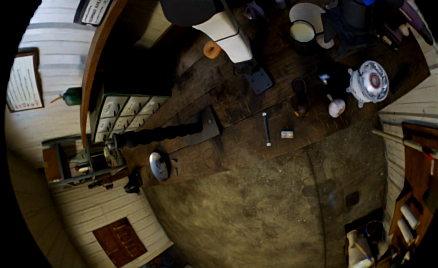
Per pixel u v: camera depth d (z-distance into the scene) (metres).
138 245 1.929
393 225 0.281
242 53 0.302
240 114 0.517
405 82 0.177
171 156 0.732
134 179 0.989
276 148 0.465
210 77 0.561
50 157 0.482
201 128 0.582
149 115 0.771
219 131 0.552
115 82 0.419
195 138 0.614
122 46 0.359
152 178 0.883
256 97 0.481
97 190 1.834
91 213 1.473
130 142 0.308
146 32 0.463
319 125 0.388
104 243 1.323
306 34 0.288
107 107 0.450
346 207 0.961
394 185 0.522
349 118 0.333
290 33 0.309
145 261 1.795
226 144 0.557
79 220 1.144
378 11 0.165
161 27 0.481
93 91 0.527
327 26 0.190
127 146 0.308
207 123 0.575
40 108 0.261
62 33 0.151
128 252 1.632
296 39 0.305
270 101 0.460
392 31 0.129
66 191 1.163
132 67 0.509
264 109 0.475
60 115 0.473
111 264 1.126
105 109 0.453
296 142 0.430
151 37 0.508
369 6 0.069
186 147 0.665
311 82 0.386
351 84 0.305
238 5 0.460
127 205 2.275
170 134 0.439
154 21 0.428
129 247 1.730
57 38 0.143
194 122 0.608
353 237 0.698
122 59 0.466
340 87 0.338
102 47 0.198
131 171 1.094
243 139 0.520
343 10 0.120
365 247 0.532
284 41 0.405
